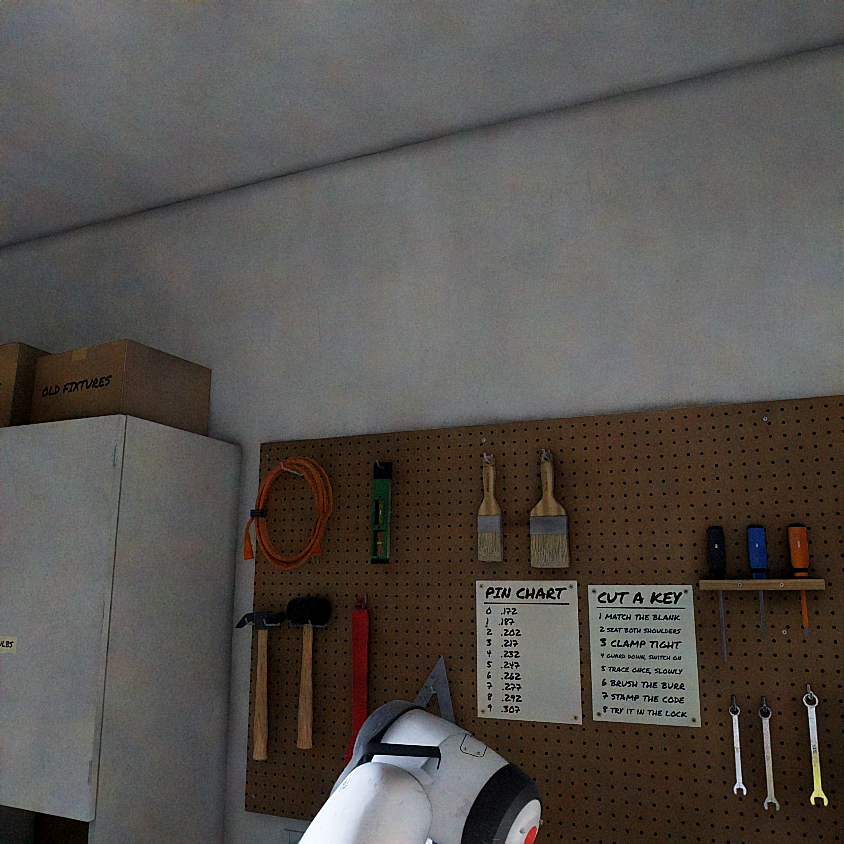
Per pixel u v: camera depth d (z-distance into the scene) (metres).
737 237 1.505
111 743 1.419
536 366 1.622
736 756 1.287
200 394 1.856
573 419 1.545
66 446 1.558
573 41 1.503
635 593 1.429
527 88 1.651
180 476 1.668
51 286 2.307
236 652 1.782
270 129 1.805
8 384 1.787
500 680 1.498
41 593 1.506
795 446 1.368
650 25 1.455
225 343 1.981
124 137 1.833
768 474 1.377
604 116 1.674
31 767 1.430
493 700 1.496
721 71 1.585
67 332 2.236
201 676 1.678
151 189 2.082
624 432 1.498
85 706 1.405
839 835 1.223
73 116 1.746
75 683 1.426
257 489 1.849
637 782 1.362
